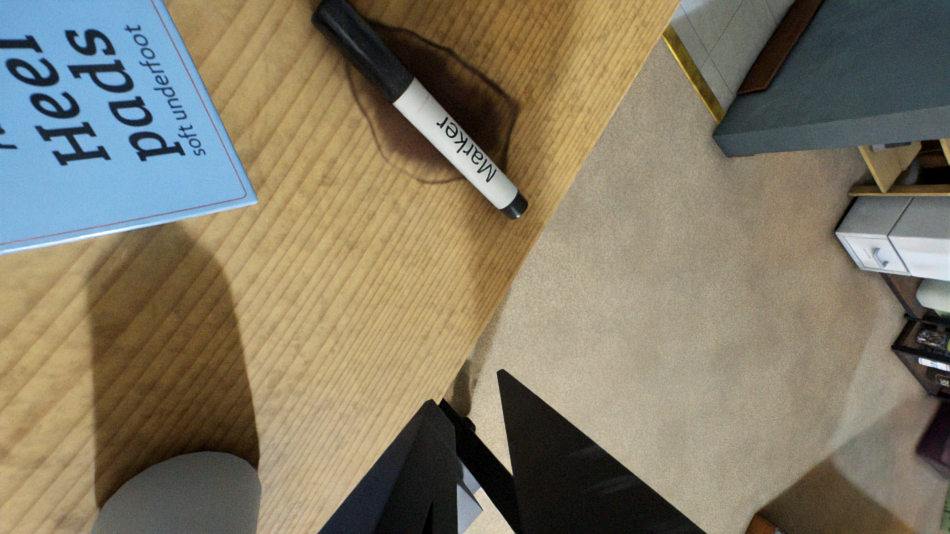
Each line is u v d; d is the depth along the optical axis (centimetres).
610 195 130.7
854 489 252.1
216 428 22.8
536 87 27.0
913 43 115.2
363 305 24.8
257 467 24.2
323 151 22.2
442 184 25.5
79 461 20.8
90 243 19.2
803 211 177.3
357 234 23.8
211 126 18.7
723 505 198.1
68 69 16.8
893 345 234.9
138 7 17.2
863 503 260.2
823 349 208.3
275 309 22.8
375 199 23.9
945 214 167.4
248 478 22.1
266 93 20.7
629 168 131.8
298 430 24.7
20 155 16.7
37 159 16.9
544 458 5.6
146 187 18.2
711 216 153.9
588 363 142.2
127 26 17.2
